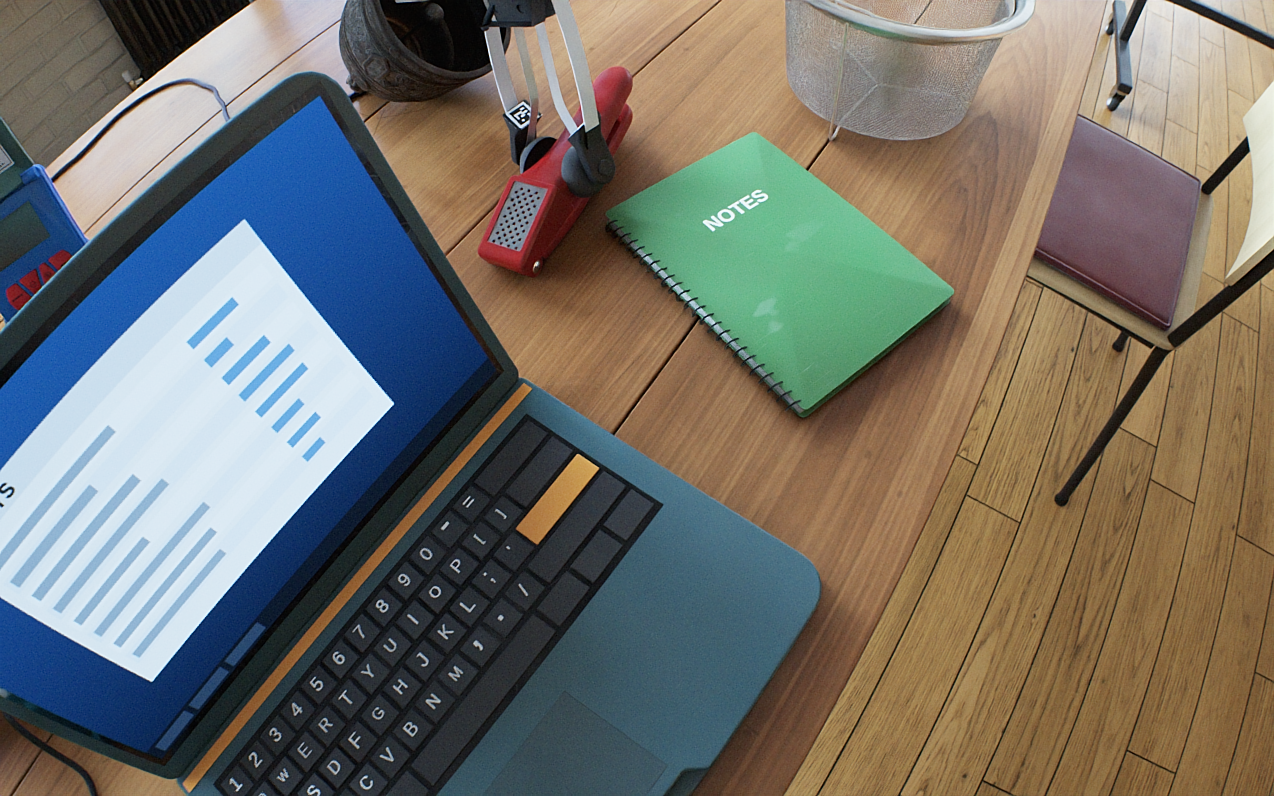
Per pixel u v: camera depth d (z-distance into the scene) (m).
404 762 0.313
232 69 0.675
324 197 0.293
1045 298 1.383
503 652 0.343
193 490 0.281
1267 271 0.623
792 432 0.424
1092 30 0.666
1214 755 0.887
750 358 0.438
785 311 0.456
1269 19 2.137
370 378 0.343
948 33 0.424
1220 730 0.907
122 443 0.249
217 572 0.300
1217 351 1.300
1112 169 0.933
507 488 0.392
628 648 0.344
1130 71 1.635
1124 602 1.046
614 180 0.540
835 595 0.371
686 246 0.487
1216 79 1.851
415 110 0.602
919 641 1.044
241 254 0.271
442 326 0.369
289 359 0.304
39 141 1.603
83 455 0.236
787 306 0.458
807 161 0.546
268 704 0.327
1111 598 1.052
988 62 0.488
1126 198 0.901
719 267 0.476
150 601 0.274
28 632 0.226
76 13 1.516
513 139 0.503
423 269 0.348
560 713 0.327
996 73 0.613
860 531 0.390
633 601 0.357
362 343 0.333
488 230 0.476
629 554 0.370
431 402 0.379
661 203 0.509
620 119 0.550
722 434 0.425
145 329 0.246
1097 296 0.828
